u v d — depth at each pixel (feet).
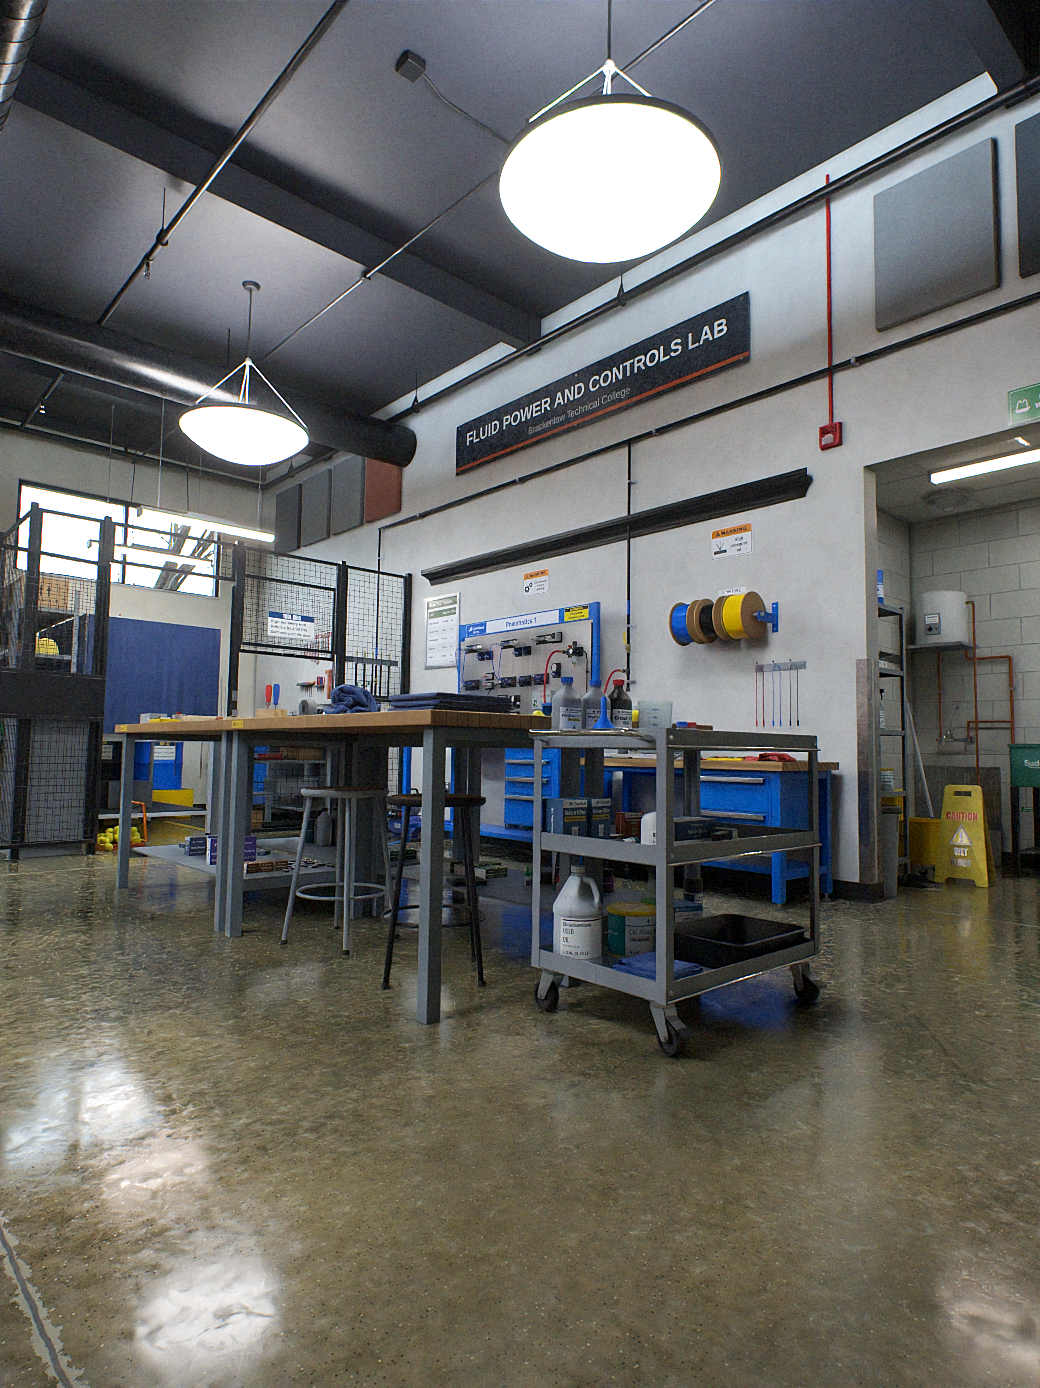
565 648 19.440
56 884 14.892
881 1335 3.597
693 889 9.448
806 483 15.624
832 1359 3.449
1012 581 19.789
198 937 10.917
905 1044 7.250
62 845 18.837
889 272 14.490
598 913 7.887
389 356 23.798
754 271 16.783
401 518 26.123
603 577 19.415
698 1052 6.980
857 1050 7.084
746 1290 3.886
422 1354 3.443
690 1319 3.680
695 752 9.898
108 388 24.788
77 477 29.395
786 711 15.649
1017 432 13.175
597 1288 3.884
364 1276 3.946
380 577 26.852
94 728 19.122
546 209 10.892
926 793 20.304
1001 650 19.877
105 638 19.262
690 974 7.358
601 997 8.509
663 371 18.314
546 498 21.074
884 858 14.857
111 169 16.247
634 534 18.714
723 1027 7.630
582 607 19.154
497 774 21.861
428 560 24.861
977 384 13.435
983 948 10.965
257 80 14.027
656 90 14.111
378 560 26.642
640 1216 4.493
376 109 14.623
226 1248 4.151
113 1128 5.433
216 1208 4.509
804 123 14.798
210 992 8.477
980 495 19.347
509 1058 6.778
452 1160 5.077
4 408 27.688
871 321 14.853
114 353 19.761
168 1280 3.895
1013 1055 7.021
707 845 7.332
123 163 14.933
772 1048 7.102
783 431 16.061
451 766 22.638
